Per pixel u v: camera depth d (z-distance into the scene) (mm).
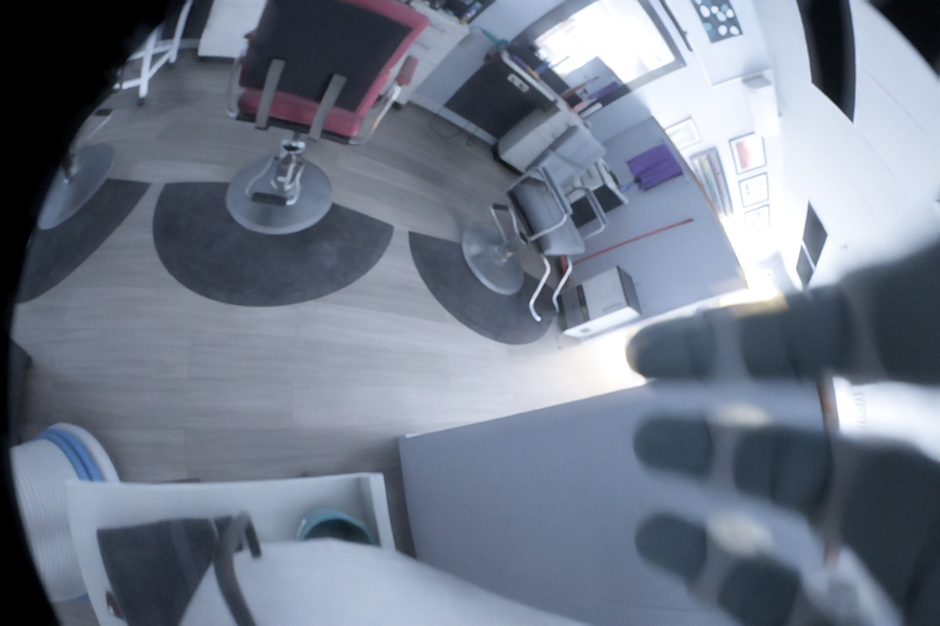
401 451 1186
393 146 1410
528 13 896
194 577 141
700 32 824
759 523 350
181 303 552
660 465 91
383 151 1348
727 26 644
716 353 67
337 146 1101
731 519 81
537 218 1417
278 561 136
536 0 774
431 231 1561
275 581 106
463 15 826
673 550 79
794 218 2706
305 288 977
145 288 405
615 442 543
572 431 610
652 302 2117
